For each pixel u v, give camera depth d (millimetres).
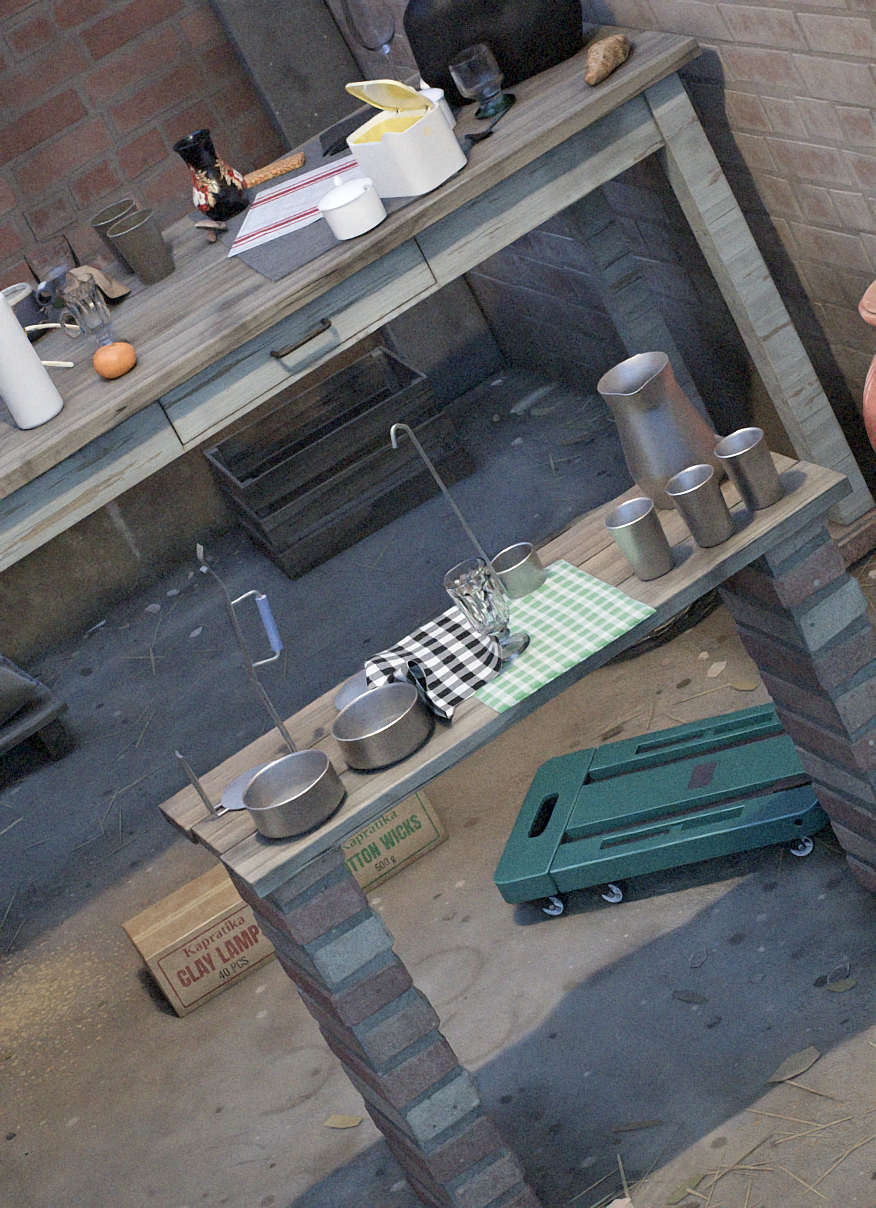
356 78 7044
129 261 5530
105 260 6978
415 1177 4581
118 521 7123
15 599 7067
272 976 5451
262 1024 5329
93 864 6128
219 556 7148
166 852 6031
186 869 5935
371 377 7106
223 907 5450
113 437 5158
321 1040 5201
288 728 4457
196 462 7165
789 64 5209
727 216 5499
